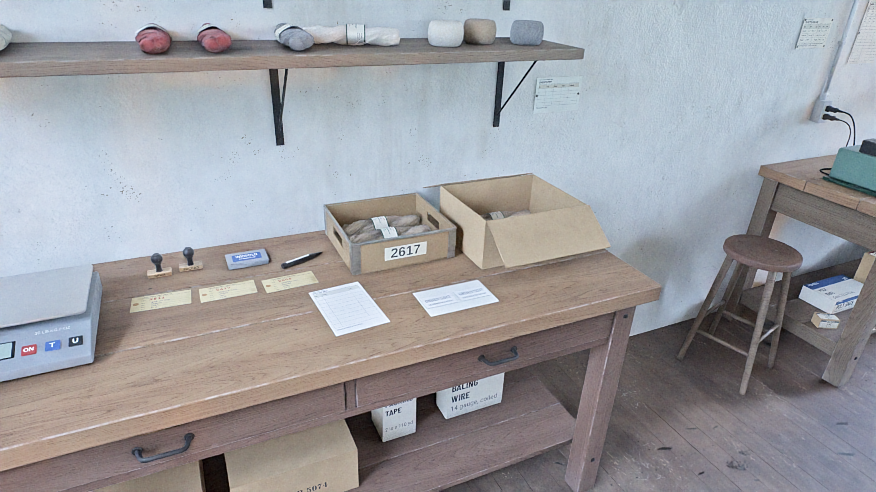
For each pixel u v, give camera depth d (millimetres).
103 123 1463
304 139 1707
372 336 1325
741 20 2258
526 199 1981
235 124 1604
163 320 1349
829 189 2410
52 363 1151
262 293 1476
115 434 1066
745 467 2119
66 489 1127
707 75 2308
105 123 1465
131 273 1541
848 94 2768
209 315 1376
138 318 1353
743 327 2970
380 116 1779
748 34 2307
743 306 3000
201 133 1575
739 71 2377
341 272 1592
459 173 1998
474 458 1850
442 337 1333
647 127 2289
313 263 1633
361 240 1686
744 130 2552
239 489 1533
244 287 1496
